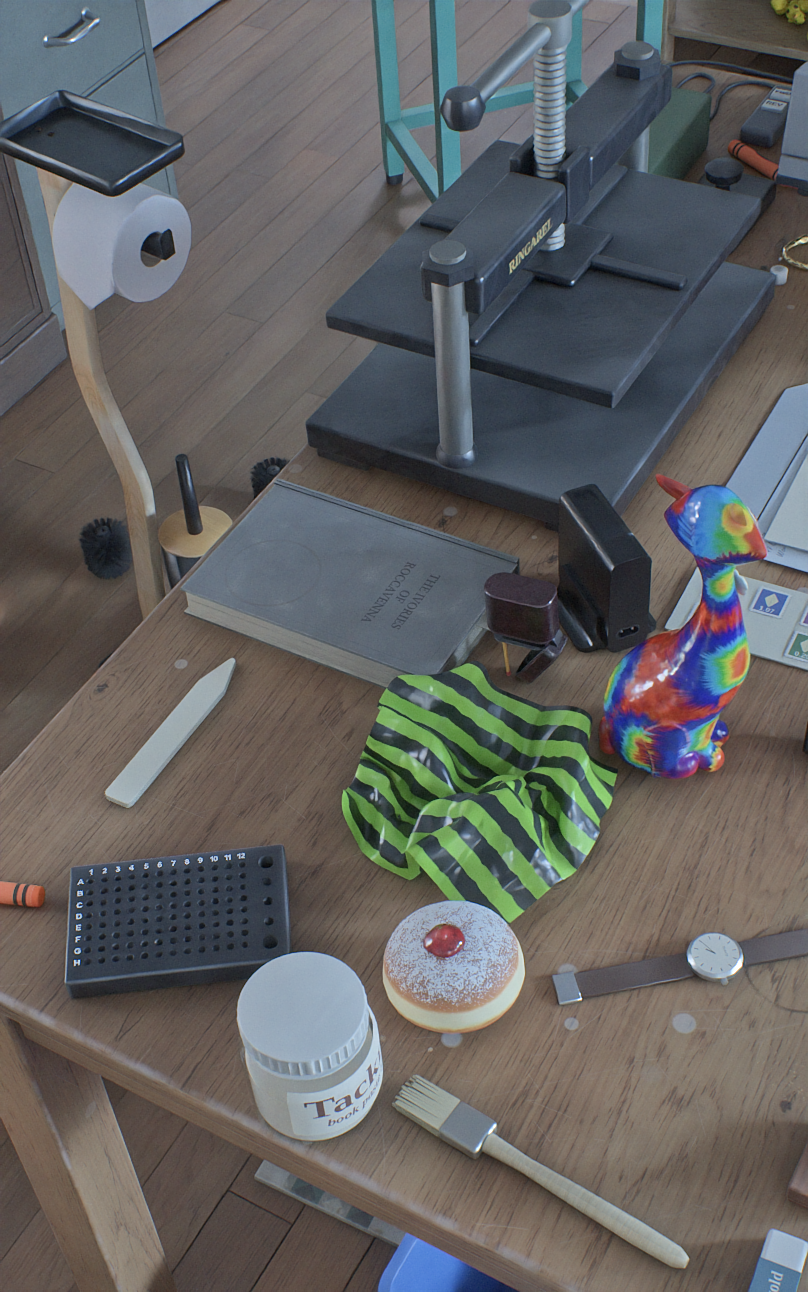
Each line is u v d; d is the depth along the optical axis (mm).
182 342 2937
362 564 1299
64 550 2580
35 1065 1231
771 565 1311
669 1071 1015
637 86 1414
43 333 2849
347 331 1361
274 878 1109
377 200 3217
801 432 1411
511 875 1085
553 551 1338
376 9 3000
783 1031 1029
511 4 3748
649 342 1304
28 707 2356
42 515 2640
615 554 1195
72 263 1863
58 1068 1262
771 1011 1039
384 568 1295
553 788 1141
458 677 1174
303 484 1415
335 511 1344
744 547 1009
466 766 1183
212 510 2172
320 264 3078
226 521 2155
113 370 2893
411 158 3055
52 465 2725
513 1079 1018
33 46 2687
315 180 3285
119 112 1818
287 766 1201
